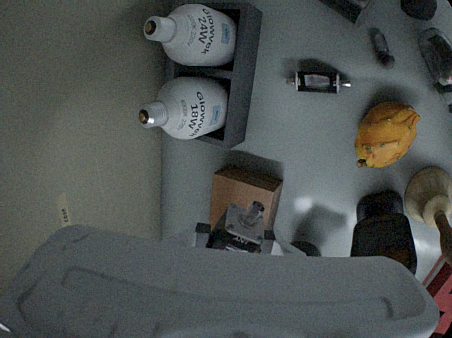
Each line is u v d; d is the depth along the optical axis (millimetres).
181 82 287
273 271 108
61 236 113
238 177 364
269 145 364
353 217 322
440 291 221
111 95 339
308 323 77
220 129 386
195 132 302
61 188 306
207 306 87
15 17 174
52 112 264
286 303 88
